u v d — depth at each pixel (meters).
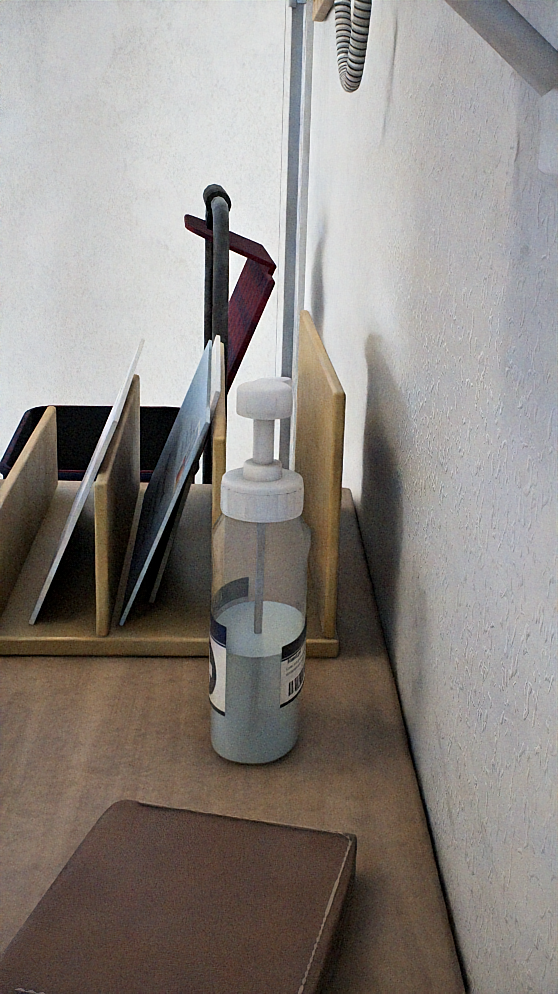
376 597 0.712
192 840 0.420
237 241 1.505
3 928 0.401
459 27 0.456
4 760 0.503
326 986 0.370
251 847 0.417
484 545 0.381
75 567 0.689
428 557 0.503
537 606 0.308
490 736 0.364
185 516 0.781
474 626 0.395
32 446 0.720
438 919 0.412
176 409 1.733
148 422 1.739
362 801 0.481
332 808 0.476
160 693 0.565
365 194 0.857
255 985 0.351
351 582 0.707
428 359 0.518
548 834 0.291
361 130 0.907
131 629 0.609
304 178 1.949
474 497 0.401
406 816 0.472
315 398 0.670
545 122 0.254
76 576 0.675
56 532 0.744
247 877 0.401
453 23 0.471
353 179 0.975
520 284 0.338
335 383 0.587
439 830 0.457
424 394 0.527
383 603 0.673
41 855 0.440
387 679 0.586
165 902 0.387
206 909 0.384
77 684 0.572
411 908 0.417
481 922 0.371
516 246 0.344
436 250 0.502
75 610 0.630
